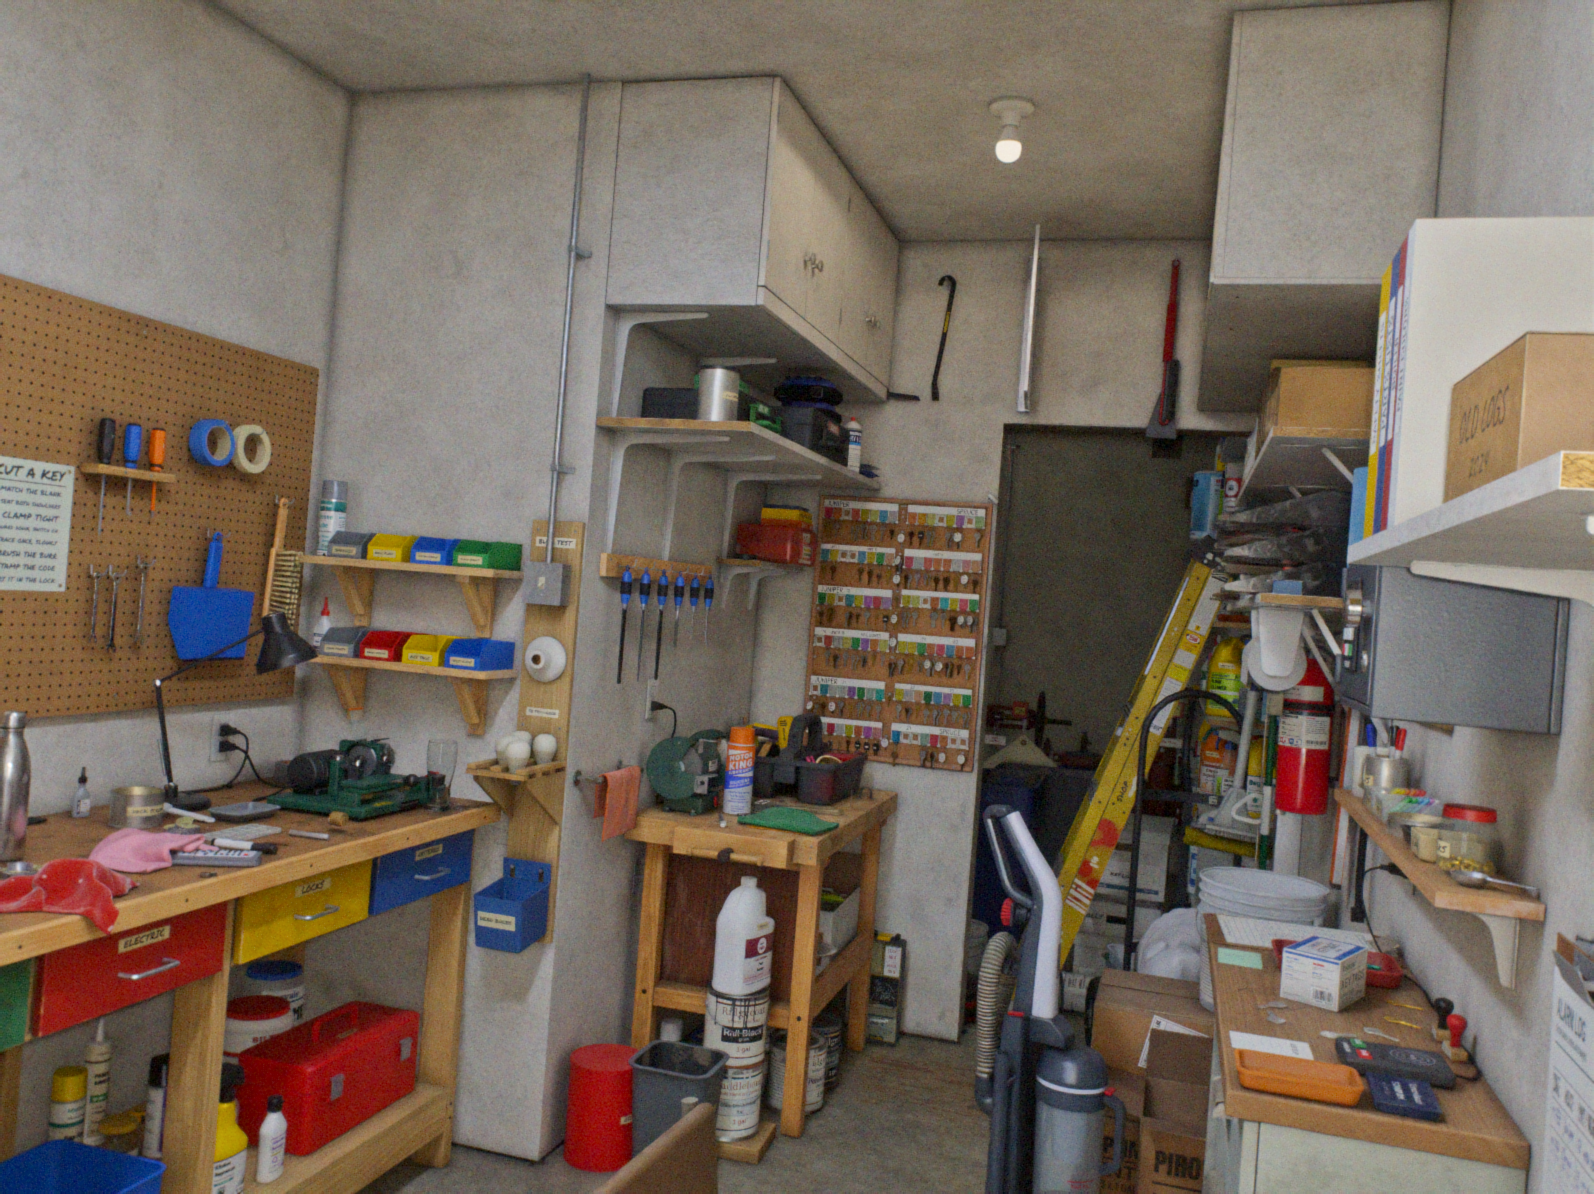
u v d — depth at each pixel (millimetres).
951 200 3954
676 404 3282
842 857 4182
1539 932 1478
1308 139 2552
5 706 2528
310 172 3309
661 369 3581
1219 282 2593
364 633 3242
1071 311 4274
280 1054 2782
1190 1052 3000
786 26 2832
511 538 3264
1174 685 4372
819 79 3108
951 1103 3799
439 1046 3148
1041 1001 2714
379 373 3393
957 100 3172
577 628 3203
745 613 4433
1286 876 3244
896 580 4401
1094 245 4259
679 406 3280
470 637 3290
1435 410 1184
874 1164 3347
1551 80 1703
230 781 3086
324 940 3389
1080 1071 2633
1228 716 4413
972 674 4324
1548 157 1690
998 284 4348
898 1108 3731
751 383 4267
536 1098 3197
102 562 2731
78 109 2618
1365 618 1572
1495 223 1174
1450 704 1485
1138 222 4030
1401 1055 1651
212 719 3110
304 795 2939
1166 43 2773
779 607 4539
